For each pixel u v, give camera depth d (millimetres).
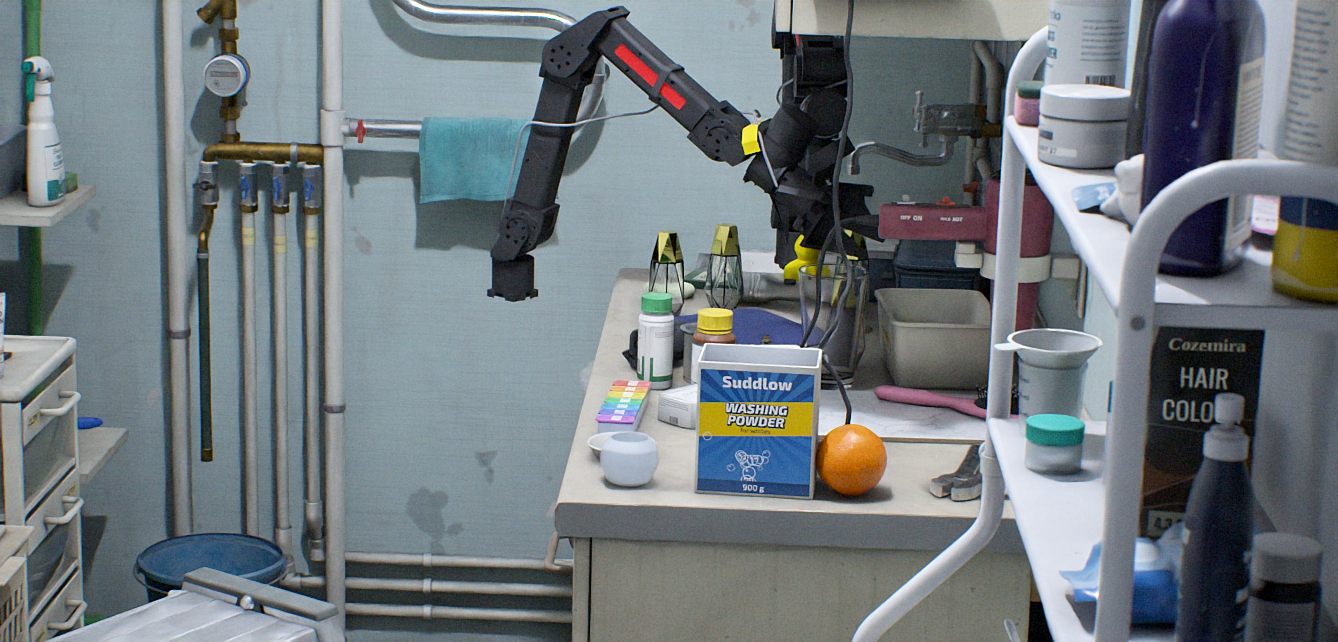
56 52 4333
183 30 4315
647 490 2723
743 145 3389
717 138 3401
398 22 4298
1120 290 1360
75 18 4317
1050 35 1872
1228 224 1428
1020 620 2702
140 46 4325
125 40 4323
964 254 2959
